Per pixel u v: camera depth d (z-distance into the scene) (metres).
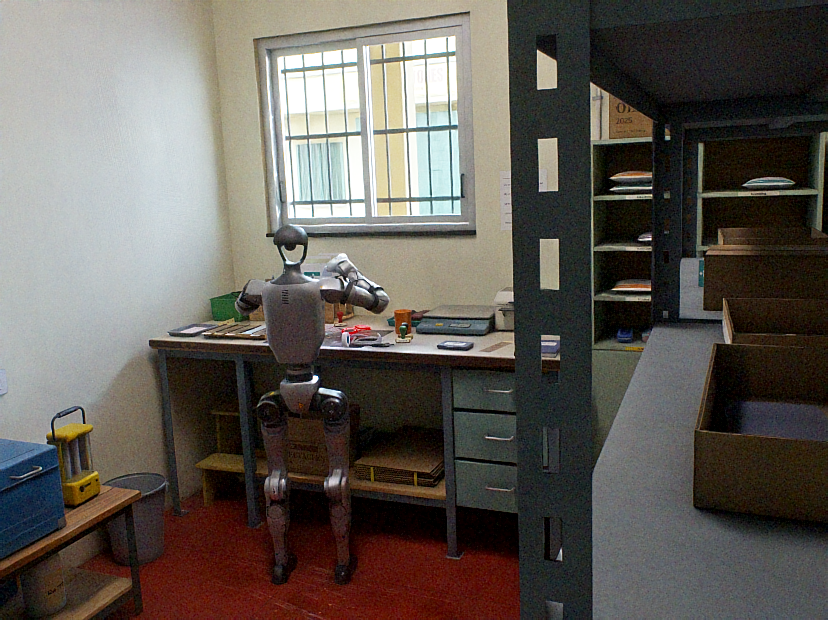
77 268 2.981
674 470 0.636
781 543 0.507
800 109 1.116
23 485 2.222
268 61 3.723
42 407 2.841
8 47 2.673
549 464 2.747
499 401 2.783
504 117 3.289
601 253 3.073
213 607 2.683
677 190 1.201
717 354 0.822
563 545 0.411
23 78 2.733
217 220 3.805
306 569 2.918
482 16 3.252
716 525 0.537
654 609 0.438
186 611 2.665
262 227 3.834
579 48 0.365
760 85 0.960
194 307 3.652
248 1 3.652
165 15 3.419
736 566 0.481
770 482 0.540
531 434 0.407
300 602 2.691
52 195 2.862
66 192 2.923
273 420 2.745
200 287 3.691
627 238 3.156
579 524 0.405
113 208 3.151
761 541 0.511
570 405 0.396
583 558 0.408
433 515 3.335
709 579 0.467
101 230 3.093
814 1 0.330
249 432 3.228
